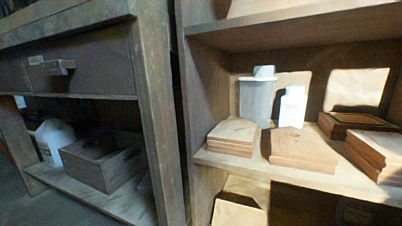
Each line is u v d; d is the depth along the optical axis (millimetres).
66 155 734
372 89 554
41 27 377
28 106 1768
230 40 414
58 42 399
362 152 348
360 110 584
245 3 373
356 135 371
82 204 864
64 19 335
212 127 565
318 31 357
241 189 789
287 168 359
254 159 401
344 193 297
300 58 615
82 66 386
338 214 584
